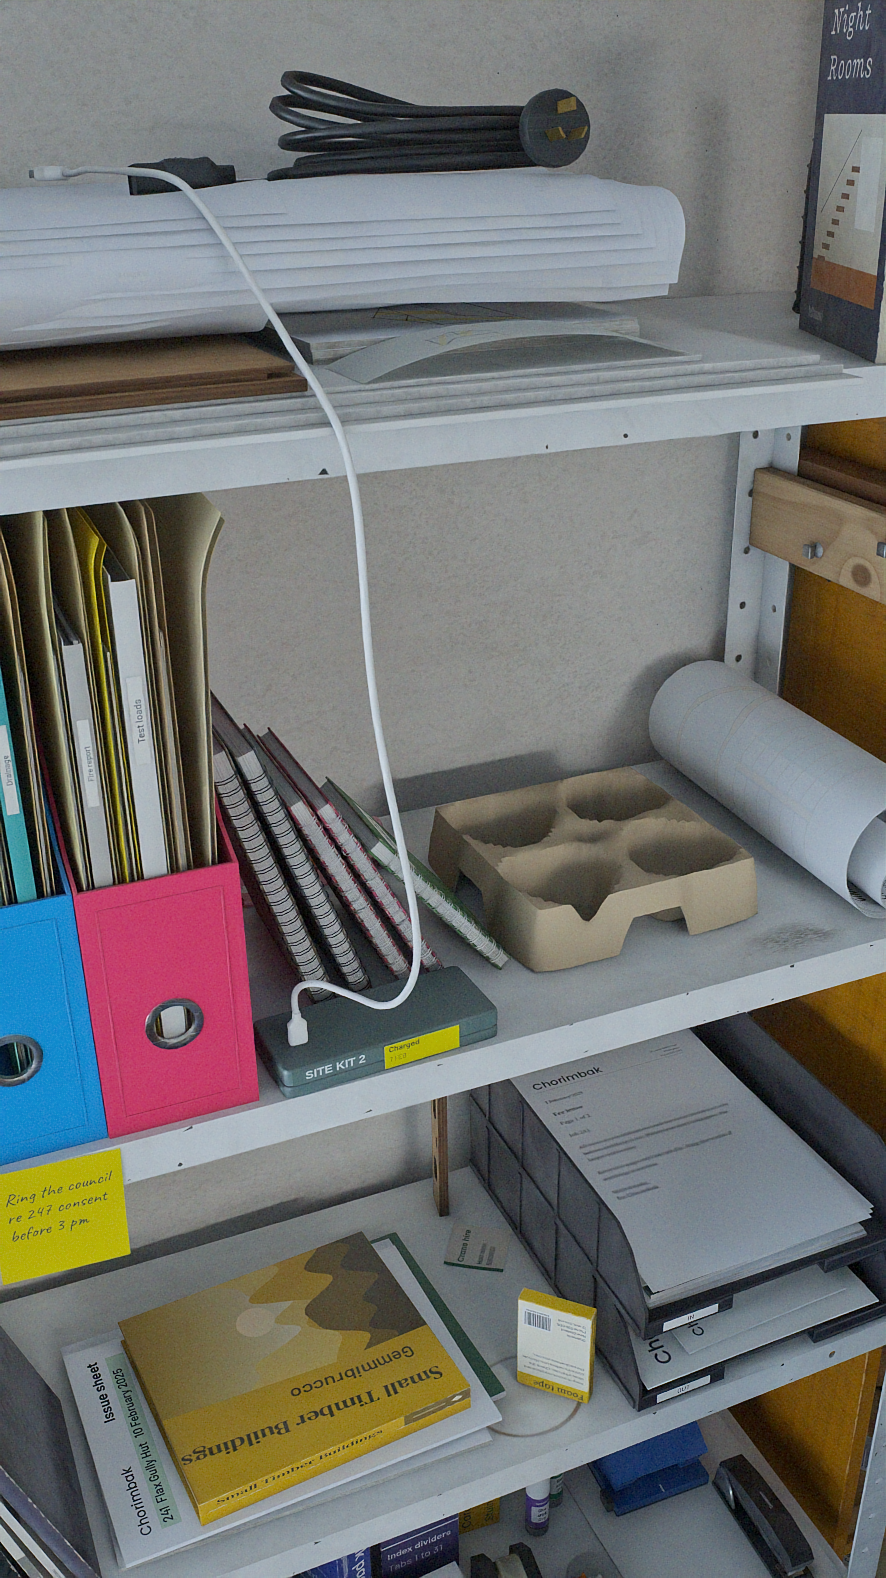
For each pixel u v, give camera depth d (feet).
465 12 3.278
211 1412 3.613
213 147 3.182
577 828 3.578
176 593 2.575
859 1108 4.432
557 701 4.151
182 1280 4.212
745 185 3.734
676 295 3.783
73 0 2.955
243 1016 2.755
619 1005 3.132
